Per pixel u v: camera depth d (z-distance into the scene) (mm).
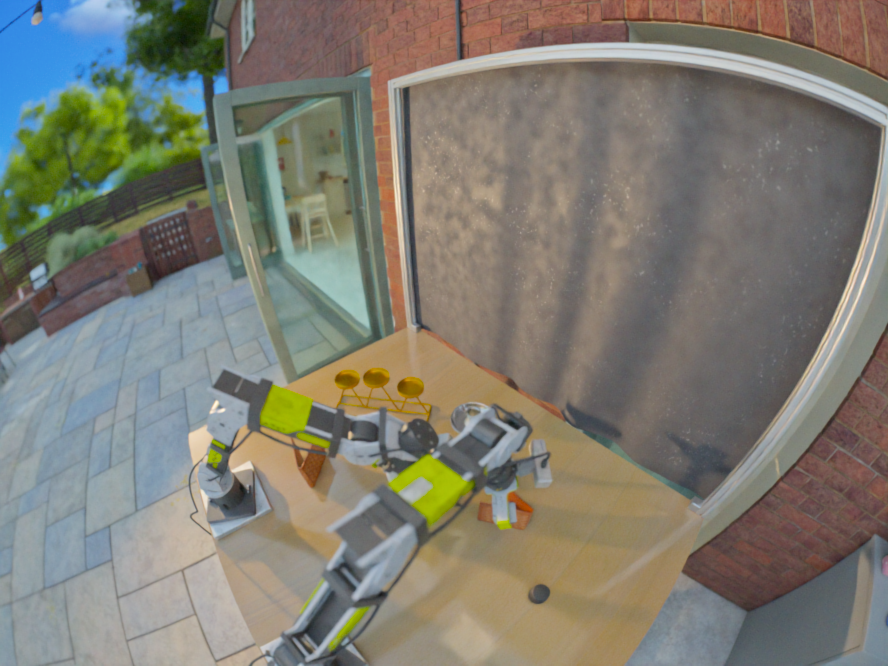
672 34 526
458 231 957
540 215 722
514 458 796
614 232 594
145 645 606
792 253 321
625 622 407
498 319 968
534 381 952
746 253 395
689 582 980
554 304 787
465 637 433
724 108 323
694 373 550
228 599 994
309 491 713
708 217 437
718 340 488
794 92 205
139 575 925
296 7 1642
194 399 2167
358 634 314
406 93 848
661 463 679
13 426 1396
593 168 570
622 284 614
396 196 1035
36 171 7711
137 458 1596
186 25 5357
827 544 428
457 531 635
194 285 4231
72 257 3548
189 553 1146
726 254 429
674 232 493
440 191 940
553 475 742
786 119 241
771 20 242
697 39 492
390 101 855
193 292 4009
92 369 2422
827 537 432
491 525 643
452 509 683
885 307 300
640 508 626
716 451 551
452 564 569
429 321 1279
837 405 457
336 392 1021
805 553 506
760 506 691
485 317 1001
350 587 305
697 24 411
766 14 242
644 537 561
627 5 498
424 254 1121
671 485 1266
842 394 447
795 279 330
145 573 951
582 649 380
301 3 1568
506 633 434
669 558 501
